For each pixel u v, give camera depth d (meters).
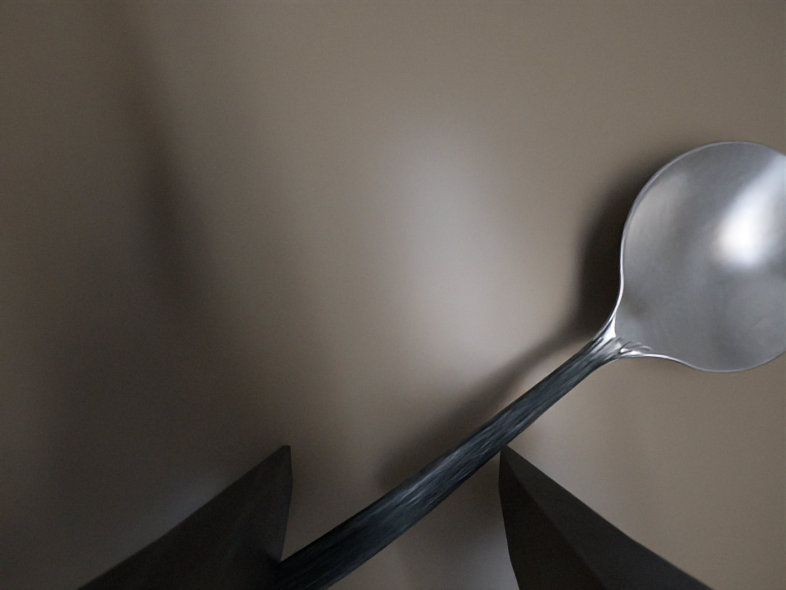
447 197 0.128
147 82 0.124
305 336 0.127
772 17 0.133
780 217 0.128
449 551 0.129
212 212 0.125
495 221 0.129
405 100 0.127
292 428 0.127
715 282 0.130
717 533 0.133
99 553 0.124
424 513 0.108
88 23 0.123
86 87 0.123
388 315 0.128
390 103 0.127
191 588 0.075
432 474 0.108
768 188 0.127
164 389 0.125
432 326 0.128
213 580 0.082
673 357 0.116
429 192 0.128
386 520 0.107
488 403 0.129
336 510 0.127
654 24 0.131
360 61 0.127
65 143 0.123
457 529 0.129
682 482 0.133
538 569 0.096
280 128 0.126
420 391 0.128
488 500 0.130
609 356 0.116
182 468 0.125
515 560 0.108
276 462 0.112
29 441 0.123
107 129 0.123
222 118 0.125
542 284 0.130
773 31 0.133
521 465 0.111
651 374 0.132
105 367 0.124
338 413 0.127
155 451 0.125
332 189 0.127
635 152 0.131
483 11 0.128
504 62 0.129
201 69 0.125
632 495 0.132
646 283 0.122
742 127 0.133
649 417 0.132
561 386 0.114
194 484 0.125
